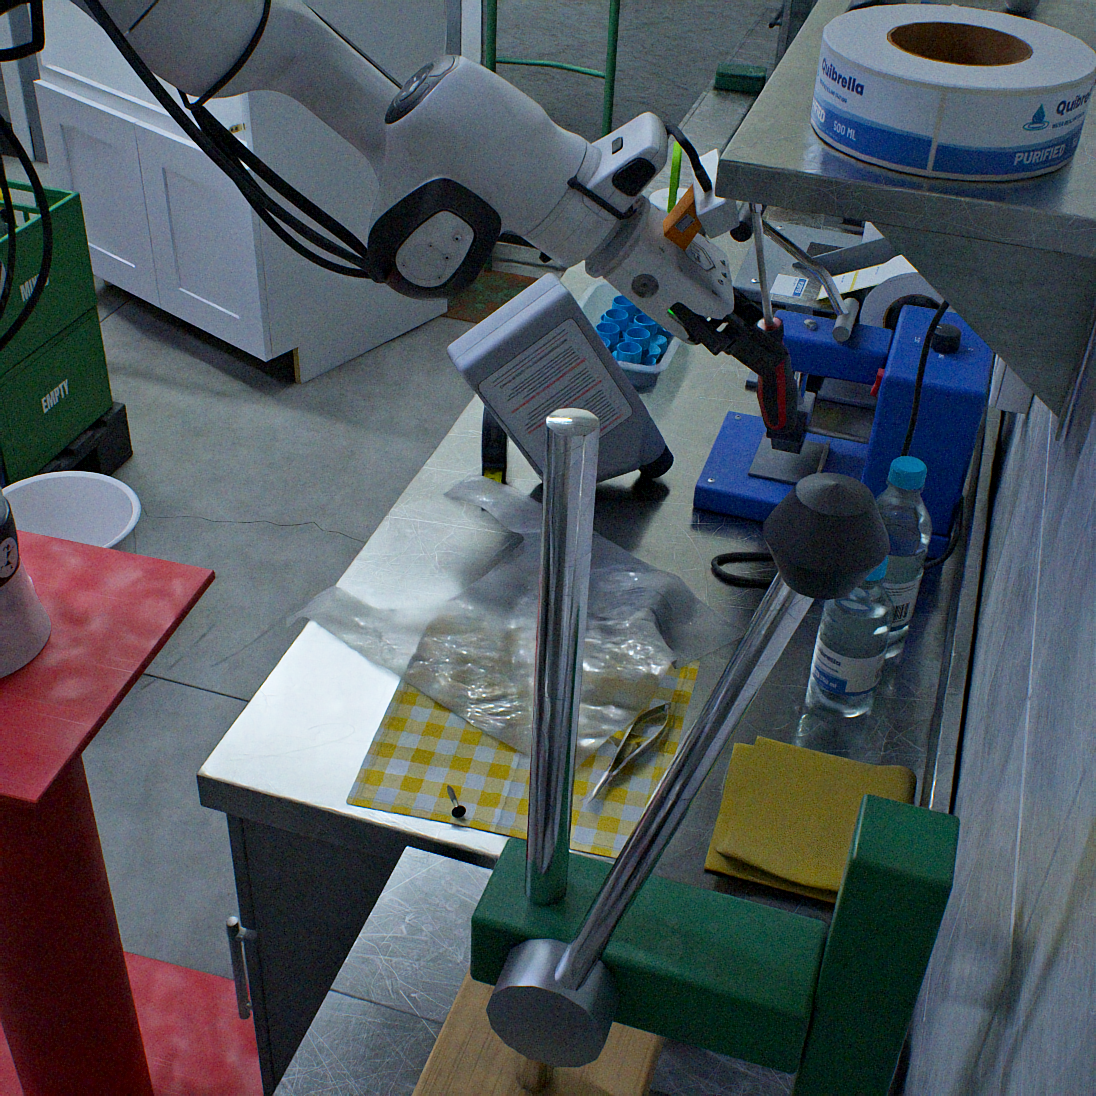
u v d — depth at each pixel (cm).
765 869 111.9
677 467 160.9
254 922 130.8
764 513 152.0
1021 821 71.2
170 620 139.9
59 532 264.4
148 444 316.2
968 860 91.7
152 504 297.9
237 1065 192.1
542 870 69.7
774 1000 67.3
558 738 64.4
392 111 105.4
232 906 215.0
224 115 383.3
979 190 75.1
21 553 147.5
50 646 136.1
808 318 149.0
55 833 145.8
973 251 85.7
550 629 60.7
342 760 121.9
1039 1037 53.0
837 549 47.4
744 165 76.9
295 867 123.6
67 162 344.6
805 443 159.7
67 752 124.9
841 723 128.2
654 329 181.0
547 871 69.6
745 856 112.4
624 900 62.3
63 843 147.4
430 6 321.7
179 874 219.5
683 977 68.2
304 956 130.8
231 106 383.8
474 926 70.7
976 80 73.9
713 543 149.5
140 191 329.3
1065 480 85.3
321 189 318.8
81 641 136.8
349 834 118.1
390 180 107.7
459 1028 83.9
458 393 339.4
